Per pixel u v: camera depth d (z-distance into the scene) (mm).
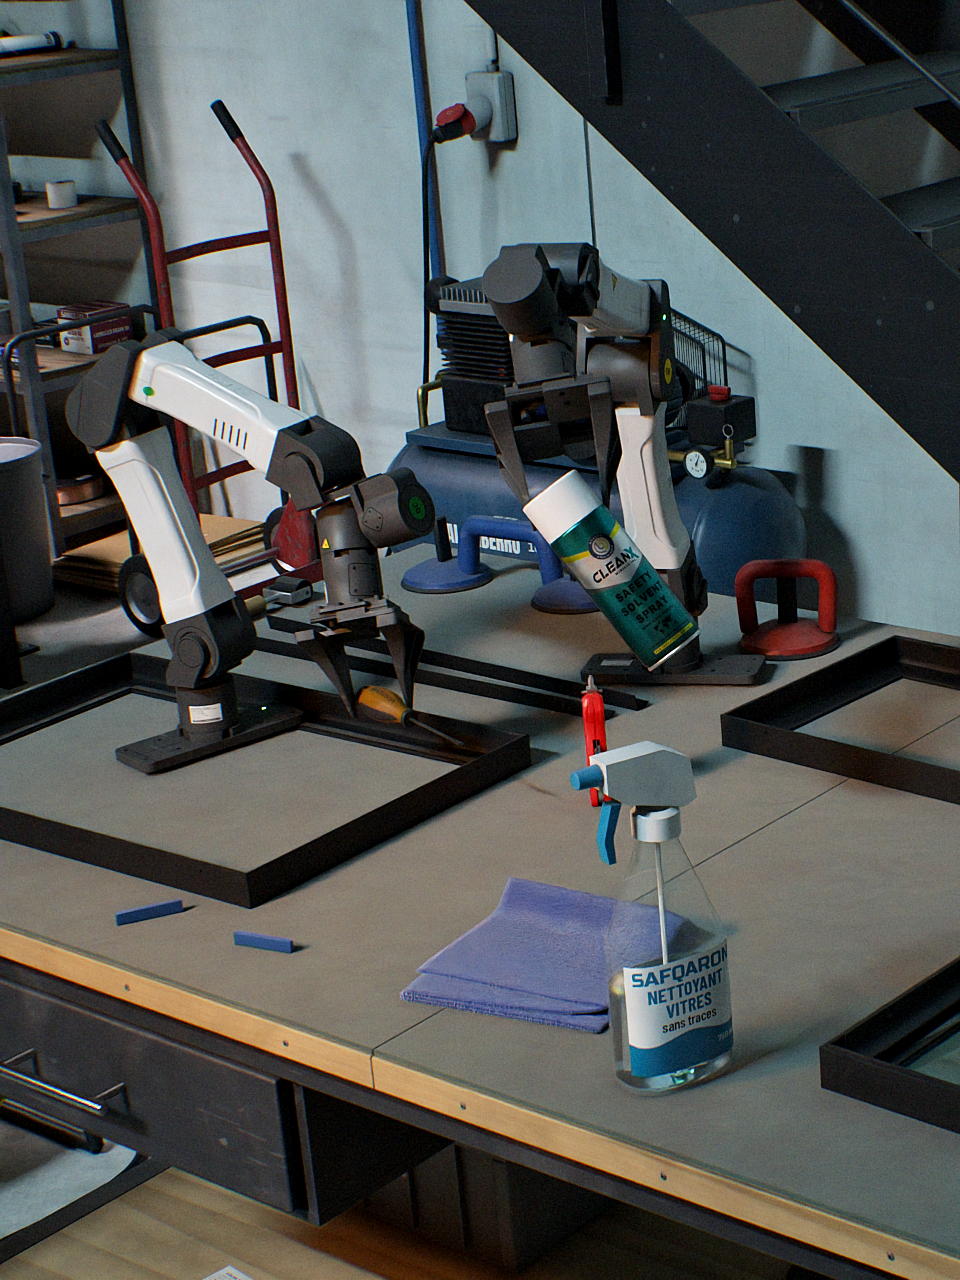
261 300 6411
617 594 2264
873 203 4092
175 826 2509
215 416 2552
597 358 2615
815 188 4154
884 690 2764
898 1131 1859
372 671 2916
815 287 4212
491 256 5883
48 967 2281
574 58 4385
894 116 5097
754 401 5138
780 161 4181
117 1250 2946
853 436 5393
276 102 6171
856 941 2168
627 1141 1876
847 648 2906
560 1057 1999
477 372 5491
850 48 5048
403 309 6110
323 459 2503
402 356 6159
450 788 2511
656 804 1878
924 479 5312
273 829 2486
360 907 2296
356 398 6301
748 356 5504
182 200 6484
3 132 6177
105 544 6400
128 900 2342
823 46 5153
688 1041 1923
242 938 2230
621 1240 2903
